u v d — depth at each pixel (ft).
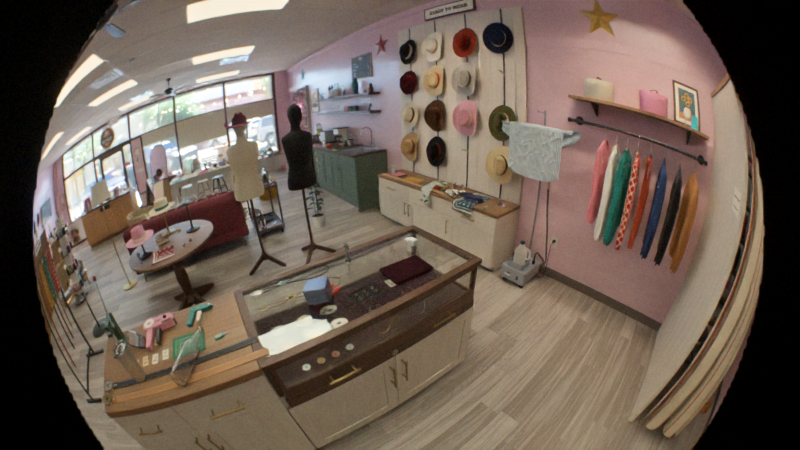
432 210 10.711
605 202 5.174
